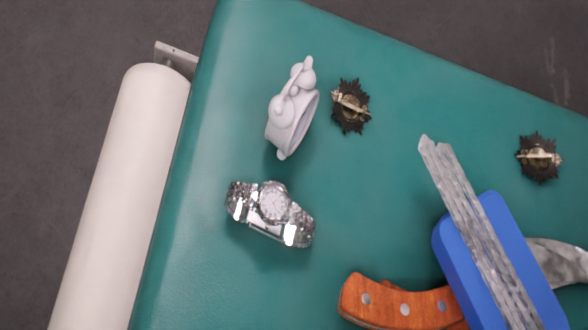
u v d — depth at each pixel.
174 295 0.696
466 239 0.694
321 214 0.743
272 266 0.718
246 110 0.773
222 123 0.764
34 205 1.270
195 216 0.725
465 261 0.684
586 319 0.744
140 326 0.686
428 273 0.737
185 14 1.442
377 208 0.754
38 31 1.385
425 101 0.807
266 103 0.779
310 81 0.719
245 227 0.728
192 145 0.753
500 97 0.823
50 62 1.366
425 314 0.688
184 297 0.696
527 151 0.793
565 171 0.802
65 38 1.388
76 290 0.774
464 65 1.494
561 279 0.743
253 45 0.801
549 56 1.531
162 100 0.851
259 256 0.720
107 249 0.783
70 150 1.313
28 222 1.258
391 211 0.755
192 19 1.441
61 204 1.277
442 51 1.498
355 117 0.786
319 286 0.717
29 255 1.240
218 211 0.730
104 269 0.775
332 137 0.775
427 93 0.811
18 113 1.323
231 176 0.745
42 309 1.212
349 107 0.782
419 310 0.689
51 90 1.347
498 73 1.499
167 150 0.839
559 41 1.548
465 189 0.718
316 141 0.771
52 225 1.263
